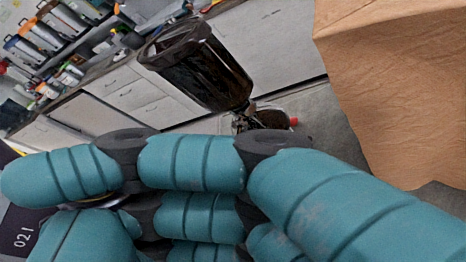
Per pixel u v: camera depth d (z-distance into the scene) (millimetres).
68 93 1746
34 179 74
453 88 150
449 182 306
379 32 113
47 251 71
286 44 1457
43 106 1911
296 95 582
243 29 1356
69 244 75
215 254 118
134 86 1742
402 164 247
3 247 404
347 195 55
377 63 138
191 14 1393
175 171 86
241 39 1418
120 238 88
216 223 100
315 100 545
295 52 1513
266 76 1696
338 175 63
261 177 75
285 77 1710
